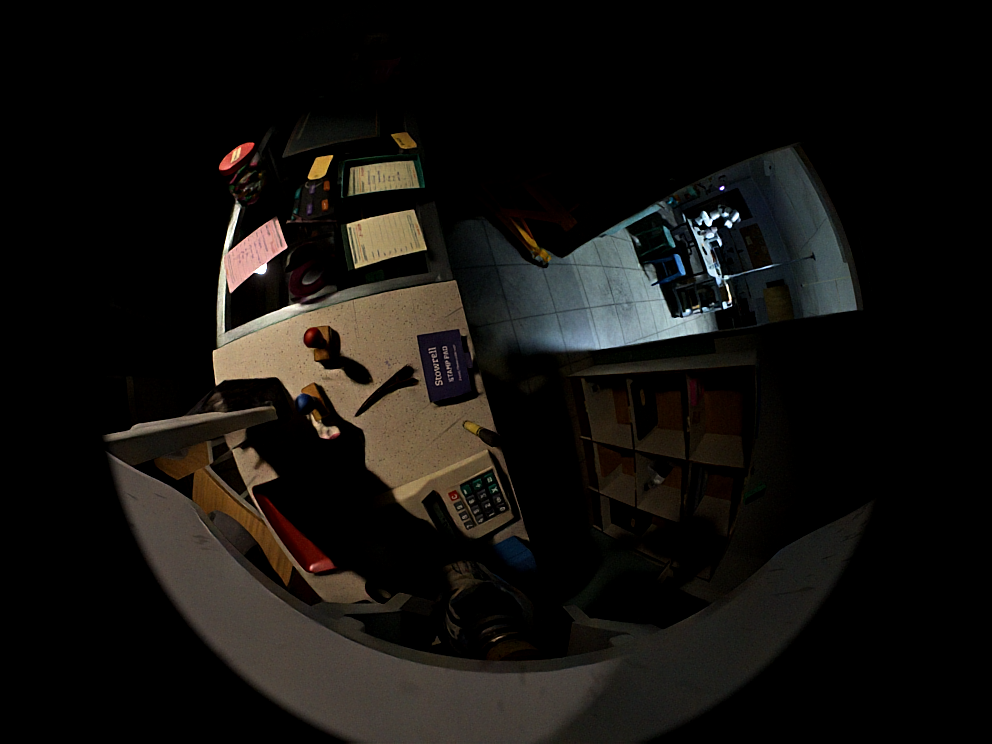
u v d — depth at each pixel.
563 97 0.933
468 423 0.374
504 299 1.496
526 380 1.534
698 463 0.851
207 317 0.609
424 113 1.154
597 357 1.781
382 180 0.336
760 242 2.518
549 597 1.151
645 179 0.877
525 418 1.517
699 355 1.007
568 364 1.698
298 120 0.197
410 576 0.328
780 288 2.429
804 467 0.380
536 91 1.060
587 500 1.752
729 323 4.109
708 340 0.949
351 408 0.322
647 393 1.268
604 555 1.399
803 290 1.606
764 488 0.586
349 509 0.301
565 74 0.709
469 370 0.411
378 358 0.345
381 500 0.299
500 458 0.427
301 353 0.287
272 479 0.242
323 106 0.222
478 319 1.411
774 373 0.600
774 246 2.187
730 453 0.751
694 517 0.922
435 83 0.819
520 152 1.652
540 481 1.548
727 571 0.619
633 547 1.332
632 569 1.138
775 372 0.594
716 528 0.736
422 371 0.376
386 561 0.259
